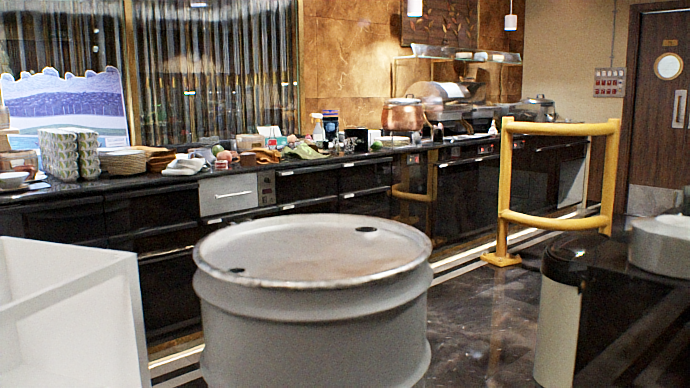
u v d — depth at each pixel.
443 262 3.816
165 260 2.421
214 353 1.235
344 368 1.133
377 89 4.325
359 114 4.229
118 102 2.908
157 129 5.485
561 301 2.048
